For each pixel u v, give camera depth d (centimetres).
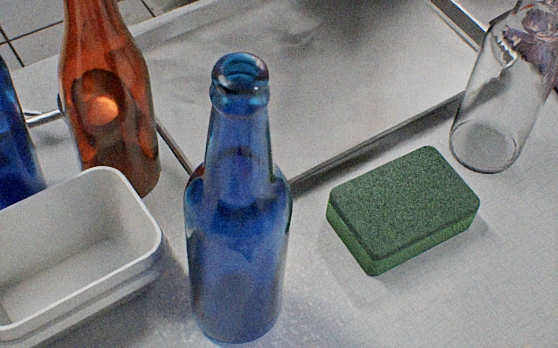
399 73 68.2
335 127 64.4
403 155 59.4
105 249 56.8
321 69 68.0
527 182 62.5
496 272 57.6
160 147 62.7
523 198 61.6
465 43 70.7
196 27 70.0
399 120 62.9
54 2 175.6
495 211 60.7
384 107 65.9
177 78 66.6
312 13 71.9
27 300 54.2
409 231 55.5
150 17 174.3
